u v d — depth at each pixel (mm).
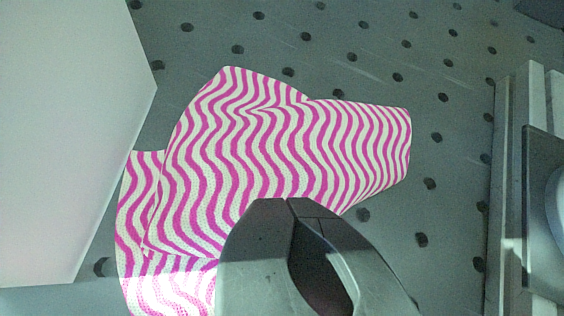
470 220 240
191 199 171
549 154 223
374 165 213
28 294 166
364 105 232
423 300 208
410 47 307
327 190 182
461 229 235
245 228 117
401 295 91
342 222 127
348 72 277
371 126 223
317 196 177
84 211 165
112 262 190
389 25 315
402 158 234
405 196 237
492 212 241
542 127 241
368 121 224
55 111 123
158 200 178
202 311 175
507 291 205
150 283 178
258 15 290
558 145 228
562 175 205
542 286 179
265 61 263
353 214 223
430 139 265
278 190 181
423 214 234
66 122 132
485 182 258
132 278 177
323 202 177
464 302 213
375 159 215
